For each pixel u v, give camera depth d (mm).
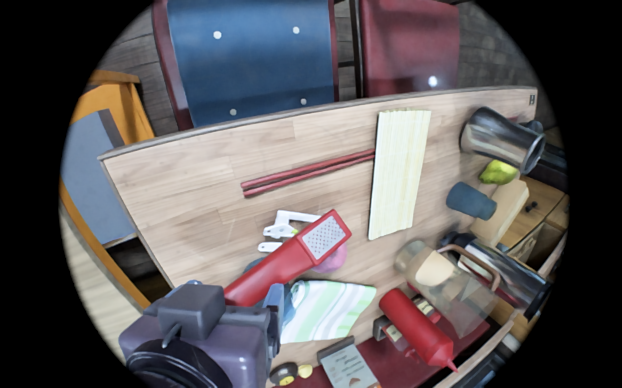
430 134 401
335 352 587
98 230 610
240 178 289
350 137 333
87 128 497
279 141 290
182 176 258
